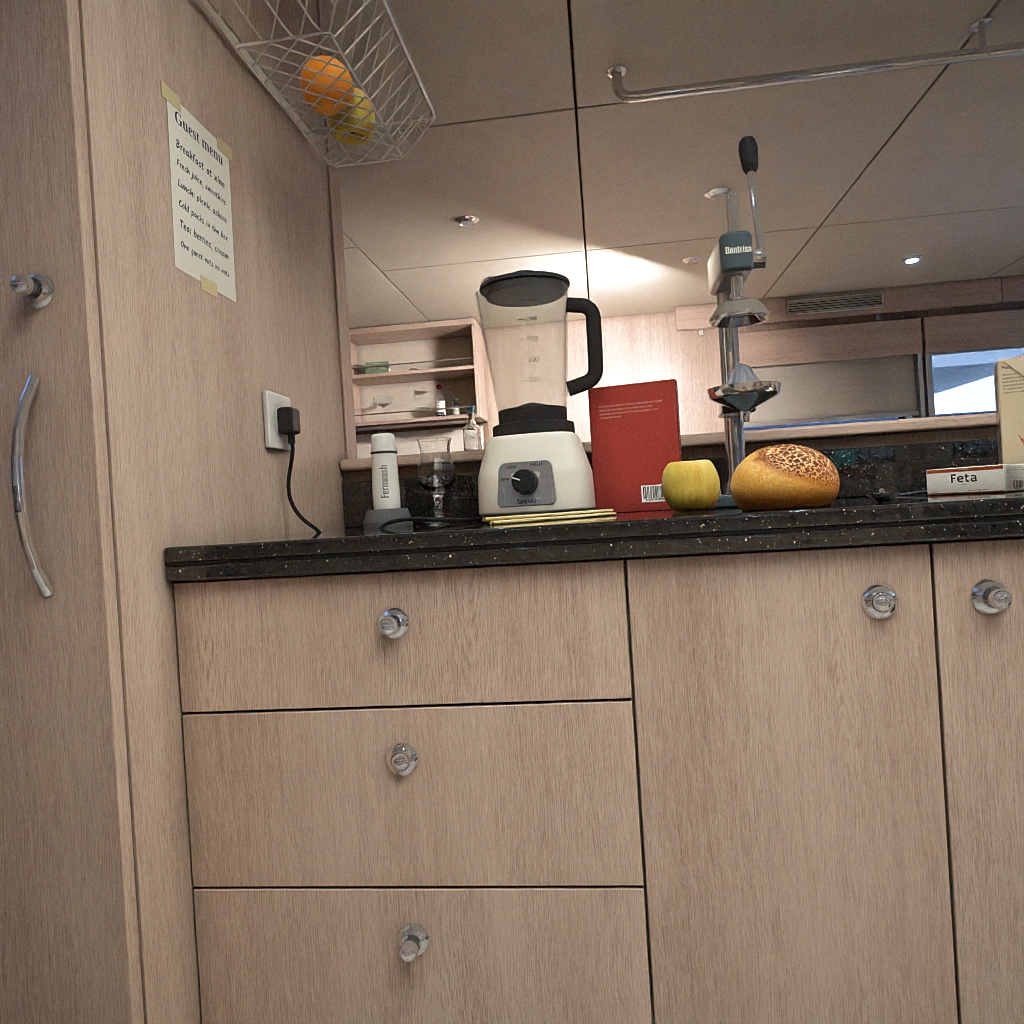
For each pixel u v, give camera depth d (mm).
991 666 741
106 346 753
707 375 4086
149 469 812
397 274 3165
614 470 1220
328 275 1410
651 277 3437
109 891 734
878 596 742
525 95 1844
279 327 1174
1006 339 3847
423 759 809
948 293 3834
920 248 3256
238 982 836
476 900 804
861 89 1914
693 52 1708
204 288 950
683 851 778
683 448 1355
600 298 3740
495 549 783
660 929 781
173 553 824
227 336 1004
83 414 732
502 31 1590
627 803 784
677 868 779
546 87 1814
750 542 752
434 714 807
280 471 1145
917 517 733
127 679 754
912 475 1288
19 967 746
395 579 810
